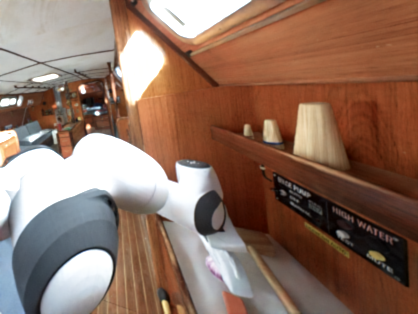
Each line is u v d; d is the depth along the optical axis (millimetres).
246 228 502
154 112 558
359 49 189
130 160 204
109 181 187
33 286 104
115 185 189
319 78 247
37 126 5032
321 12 191
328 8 184
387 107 232
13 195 172
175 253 481
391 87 226
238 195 498
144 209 218
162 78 545
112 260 126
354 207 206
